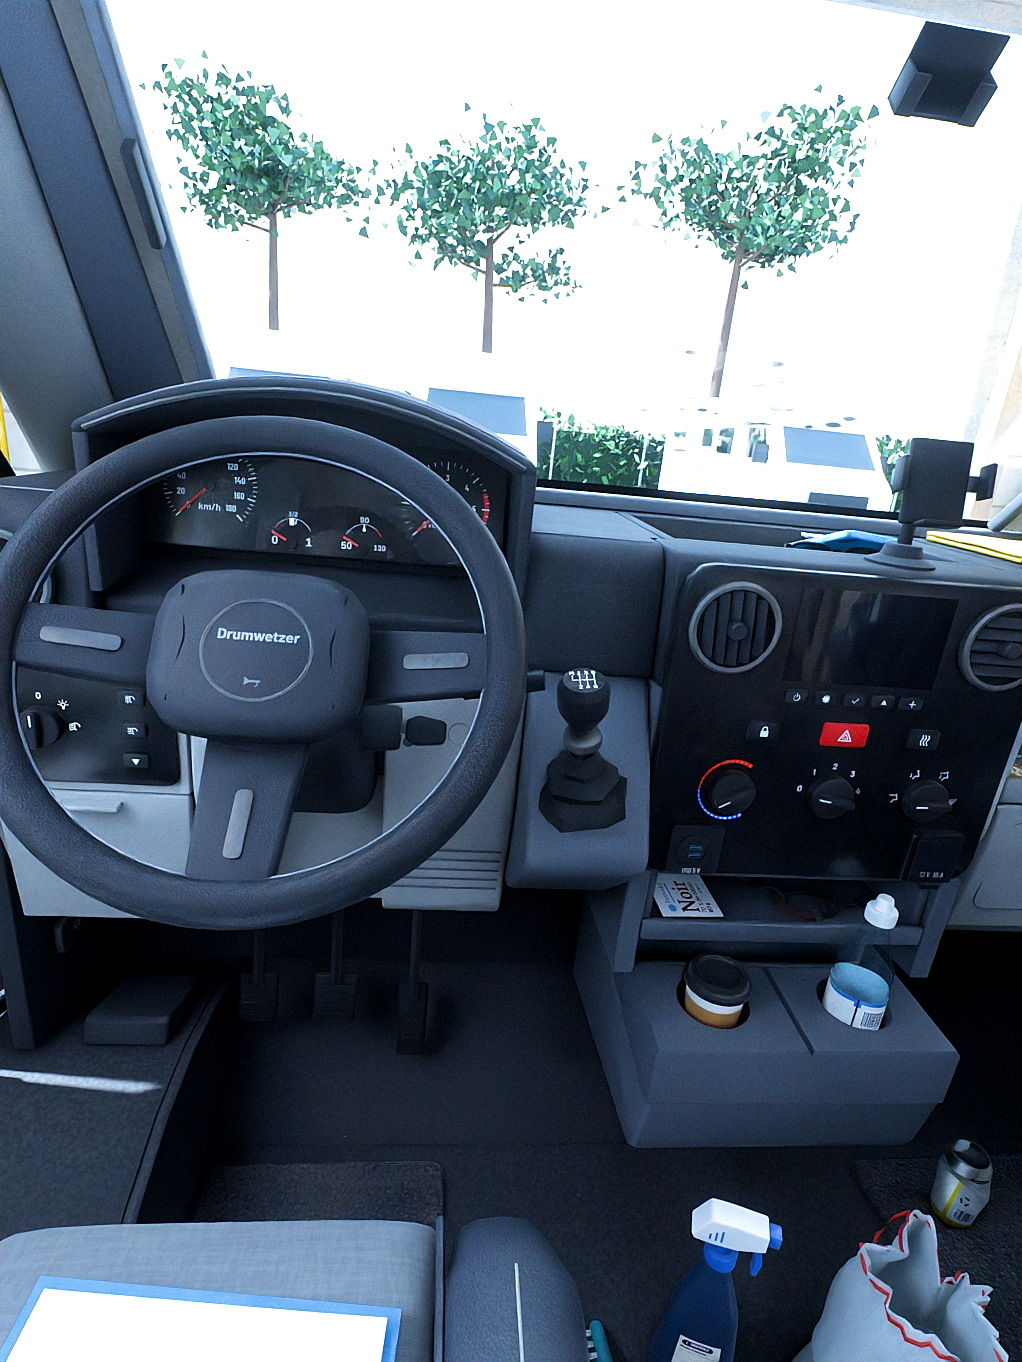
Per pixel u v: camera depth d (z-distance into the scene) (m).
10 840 0.791
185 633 0.506
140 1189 0.808
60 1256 0.475
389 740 0.665
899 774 0.795
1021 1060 1.284
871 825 0.815
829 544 0.934
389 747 0.671
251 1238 0.496
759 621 0.715
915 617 0.731
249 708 0.496
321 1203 0.992
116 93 0.619
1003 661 0.751
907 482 0.712
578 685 0.653
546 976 1.268
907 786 0.802
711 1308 0.790
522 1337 0.431
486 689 0.524
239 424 0.556
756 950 0.975
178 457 0.550
